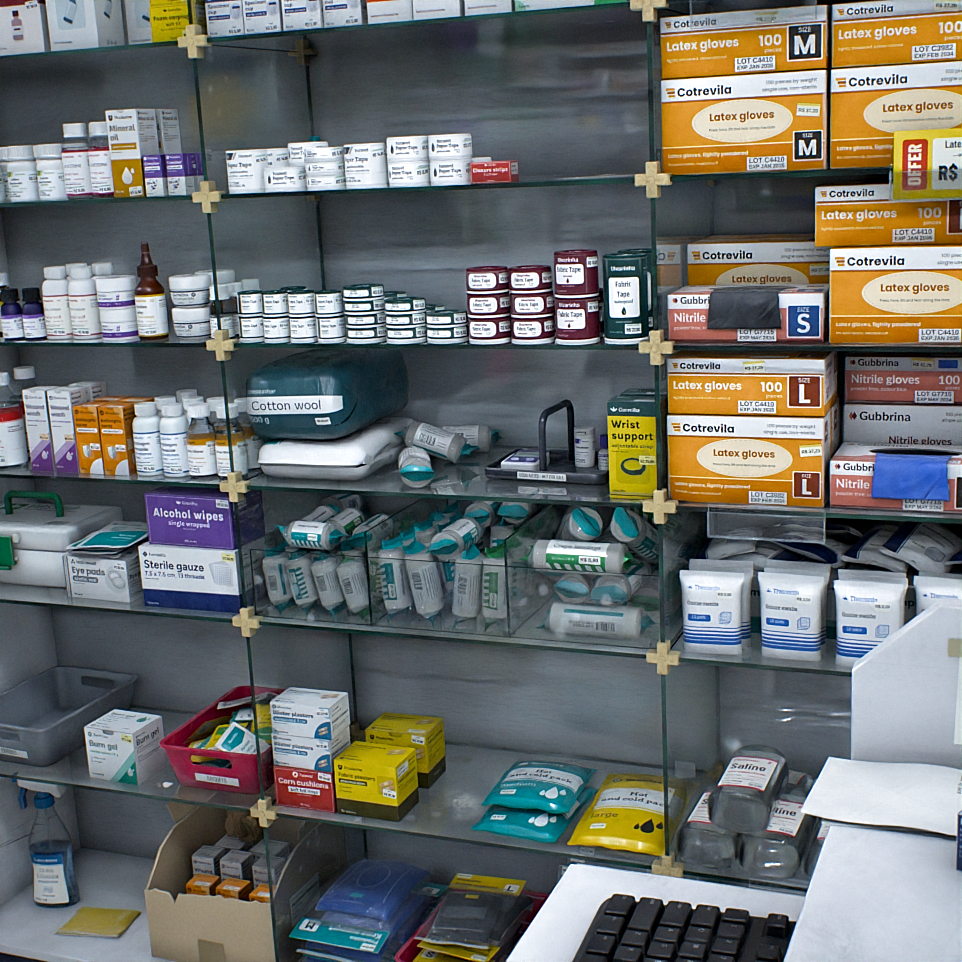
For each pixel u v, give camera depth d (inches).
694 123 66.52
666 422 72.77
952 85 62.31
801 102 64.58
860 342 66.08
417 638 91.93
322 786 83.32
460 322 74.04
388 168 80.22
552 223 82.23
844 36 63.69
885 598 68.68
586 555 74.55
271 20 73.29
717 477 70.06
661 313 73.45
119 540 86.10
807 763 84.19
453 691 91.86
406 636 92.19
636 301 70.25
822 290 67.35
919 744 37.79
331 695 83.96
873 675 37.82
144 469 82.86
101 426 83.17
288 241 88.70
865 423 71.39
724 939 35.75
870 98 63.68
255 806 84.48
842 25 63.61
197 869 93.85
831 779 37.30
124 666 101.24
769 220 77.73
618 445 71.74
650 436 71.00
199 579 83.14
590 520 75.42
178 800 94.29
